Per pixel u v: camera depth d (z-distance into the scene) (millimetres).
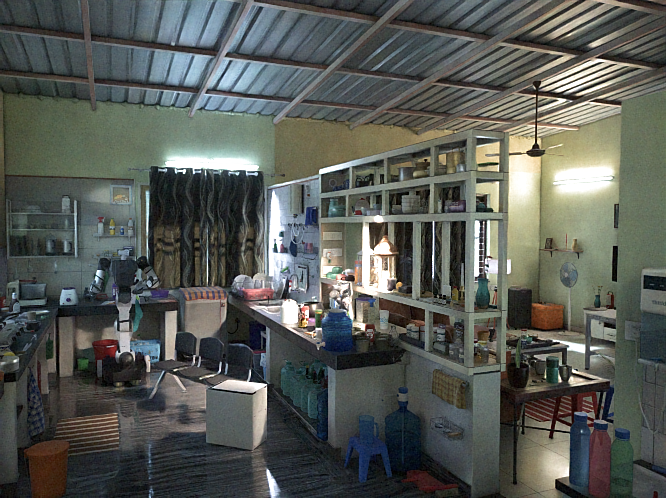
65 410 5204
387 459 3846
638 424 2412
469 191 3452
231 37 4959
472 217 3452
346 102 7468
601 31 5354
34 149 6791
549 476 3859
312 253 6244
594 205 8841
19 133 6721
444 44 5620
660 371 2304
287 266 7063
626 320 2453
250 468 3971
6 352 3848
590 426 4378
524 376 3798
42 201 6841
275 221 7611
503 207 3544
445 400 3697
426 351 3949
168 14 4747
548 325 9268
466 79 6638
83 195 7018
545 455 4214
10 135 6685
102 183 7099
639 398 2373
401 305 6719
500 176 3530
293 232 6659
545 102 7692
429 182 3880
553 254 9670
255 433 4310
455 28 5195
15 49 5388
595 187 8818
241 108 7569
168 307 6764
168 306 6764
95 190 7070
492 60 6039
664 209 2286
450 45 5592
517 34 5369
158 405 5358
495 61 6105
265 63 5802
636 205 2407
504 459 4139
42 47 5423
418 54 5810
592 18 5113
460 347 3626
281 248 7111
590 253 8927
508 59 6023
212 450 4287
